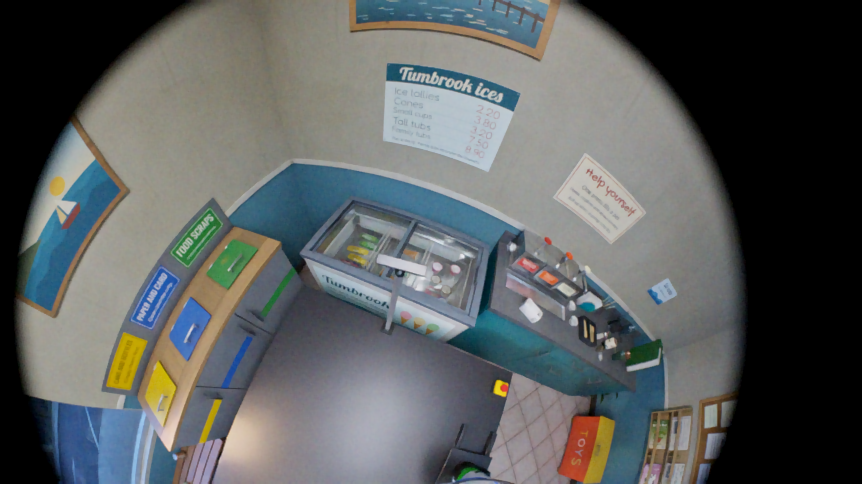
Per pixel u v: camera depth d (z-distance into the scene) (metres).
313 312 0.982
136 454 0.432
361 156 0.946
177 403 0.543
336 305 1.001
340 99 0.622
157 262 0.550
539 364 1.144
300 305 0.994
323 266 1.032
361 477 0.679
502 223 0.945
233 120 0.533
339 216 1.129
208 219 0.756
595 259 0.708
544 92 0.262
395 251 1.039
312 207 1.558
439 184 0.932
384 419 0.794
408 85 0.482
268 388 0.818
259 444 0.701
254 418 0.751
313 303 1.001
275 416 0.768
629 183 0.284
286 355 0.888
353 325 0.962
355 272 0.970
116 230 0.279
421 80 0.443
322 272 1.111
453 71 0.359
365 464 0.706
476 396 0.837
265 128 0.741
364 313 0.989
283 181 1.160
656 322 0.547
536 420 1.405
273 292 1.017
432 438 0.760
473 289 0.965
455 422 0.789
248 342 0.944
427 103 0.539
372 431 0.771
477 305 0.922
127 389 0.434
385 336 0.946
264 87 0.516
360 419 0.791
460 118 0.548
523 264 0.858
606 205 0.450
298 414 0.782
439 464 0.708
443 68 0.363
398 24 0.207
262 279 0.886
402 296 0.944
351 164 1.012
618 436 0.792
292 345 0.909
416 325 1.200
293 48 0.327
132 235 0.370
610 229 0.514
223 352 0.768
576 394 1.268
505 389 0.775
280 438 0.727
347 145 0.897
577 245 0.737
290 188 1.267
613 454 0.732
